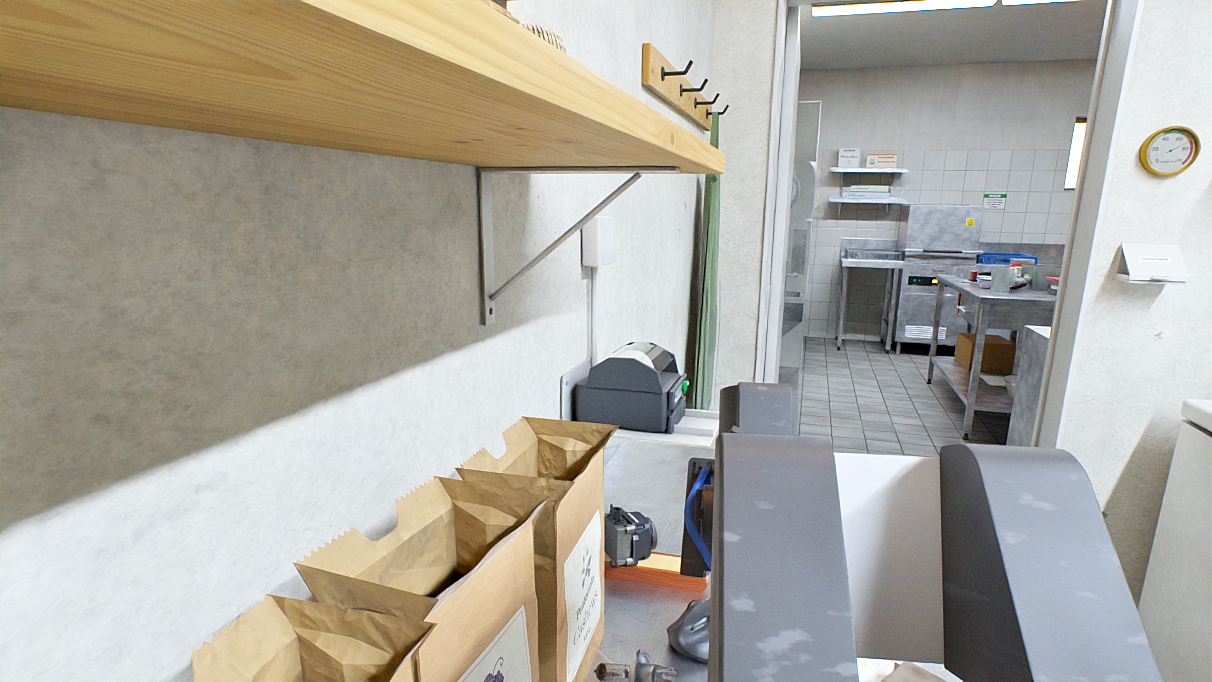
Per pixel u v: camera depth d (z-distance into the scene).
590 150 0.490
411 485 0.646
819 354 6.456
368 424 0.573
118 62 0.197
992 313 3.929
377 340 0.576
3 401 0.307
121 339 0.357
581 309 1.094
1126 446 2.082
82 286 0.336
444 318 0.681
